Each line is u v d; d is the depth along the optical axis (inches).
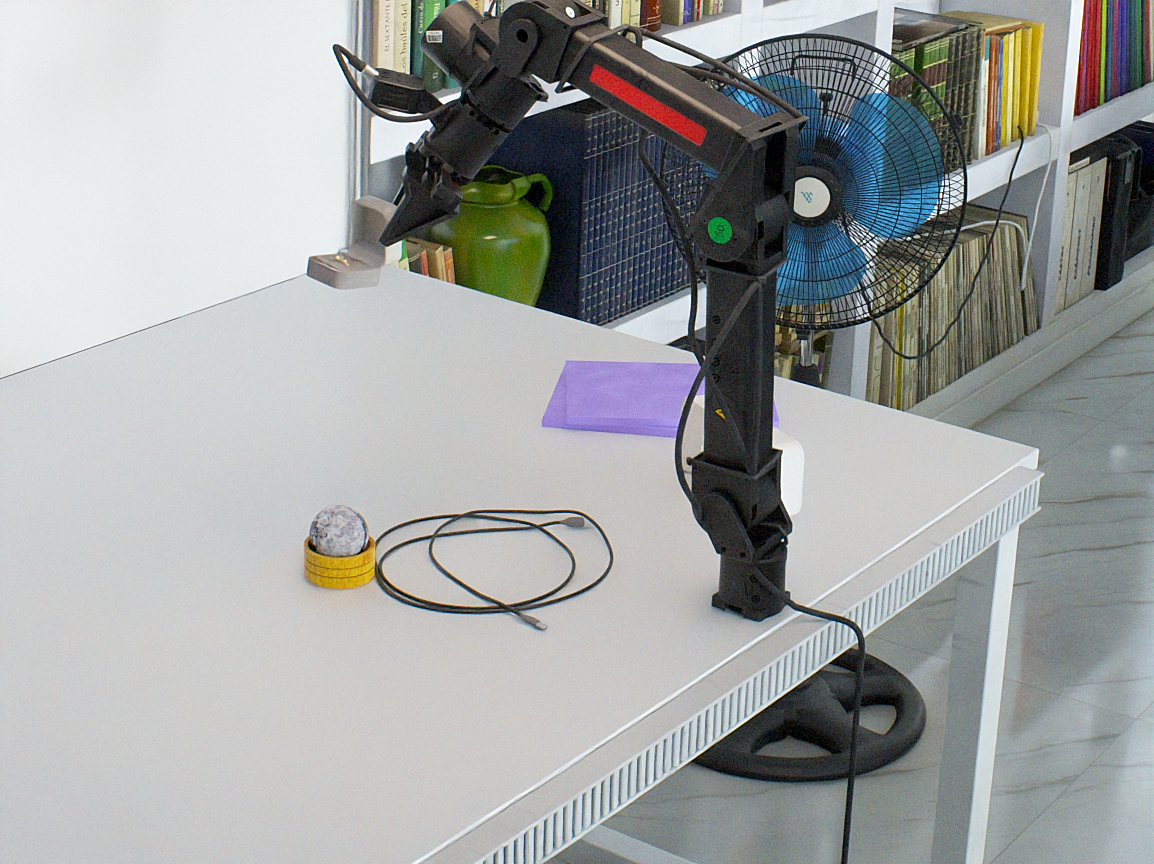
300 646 78.19
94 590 80.80
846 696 147.60
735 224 78.91
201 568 83.29
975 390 196.88
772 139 81.36
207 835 66.23
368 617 80.70
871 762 140.75
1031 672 154.60
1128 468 189.91
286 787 69.28
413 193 83.56
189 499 88.97
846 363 176.45
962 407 194.05
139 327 106.24
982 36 186.87
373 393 101.07
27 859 63.94
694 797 136.58
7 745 69.95
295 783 69.55
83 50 100.20
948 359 191.41
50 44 98.47
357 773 70.46
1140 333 222.29
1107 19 208.56
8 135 97.31
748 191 78.42
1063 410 201.75
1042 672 154.67
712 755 140.04
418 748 72.26
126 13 102.03
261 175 111.63
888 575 87.17
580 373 103.14
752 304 80.16
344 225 117.62
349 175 117.22
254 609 80.54
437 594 82.87
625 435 98.50
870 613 86.01
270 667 76.56
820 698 146.02
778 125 81.14
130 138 103.64
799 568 87.04
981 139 190.59
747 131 78.45
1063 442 194.65
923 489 94.92
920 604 163.73
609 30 81.61
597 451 96.63
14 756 69.36
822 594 85.03
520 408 100.62
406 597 82.44
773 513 84.12
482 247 137.83
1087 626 161.69
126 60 102.56
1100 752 144.48
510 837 67.85
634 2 143.47
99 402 97.63
